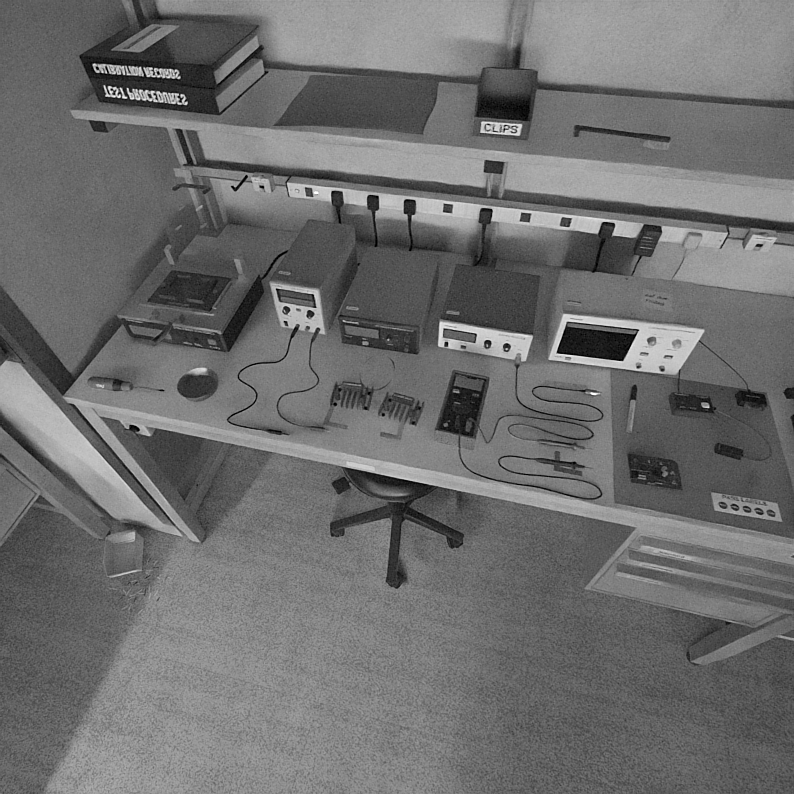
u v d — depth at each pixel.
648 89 1.091
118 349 1.290
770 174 0.857
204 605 1.760
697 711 1.542
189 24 1.124
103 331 1.332
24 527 1.952
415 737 1.512
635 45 1.038
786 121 0.980
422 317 1.205
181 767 1.475
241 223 1.634
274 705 1.569
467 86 1.110
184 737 1.521
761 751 1.478
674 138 0.943
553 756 1.478
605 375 1.211
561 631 1.689
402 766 1.468
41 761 1.489
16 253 1.055
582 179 1.270
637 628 1.692
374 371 1.230
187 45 1.039
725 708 1.546
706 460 1.058
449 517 1.951
